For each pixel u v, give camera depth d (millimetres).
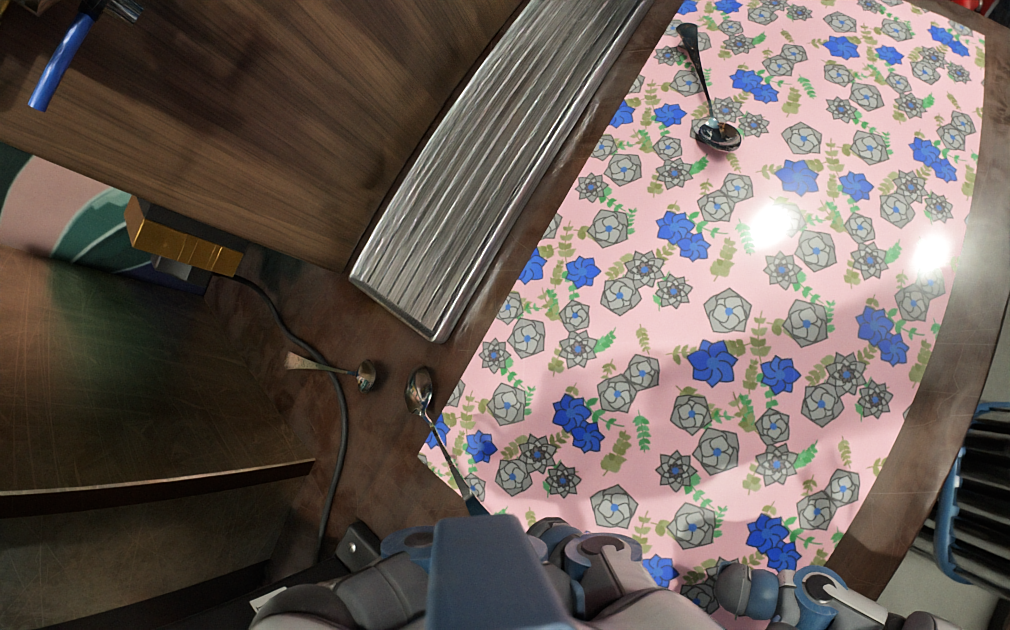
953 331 158
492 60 308
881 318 177
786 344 196
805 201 206
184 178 181
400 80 279
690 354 216
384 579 69
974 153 162
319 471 301
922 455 154
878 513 157
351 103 255
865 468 165
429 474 262
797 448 182
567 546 109
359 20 221
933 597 678
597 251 250
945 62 176
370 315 312
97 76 114
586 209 259
